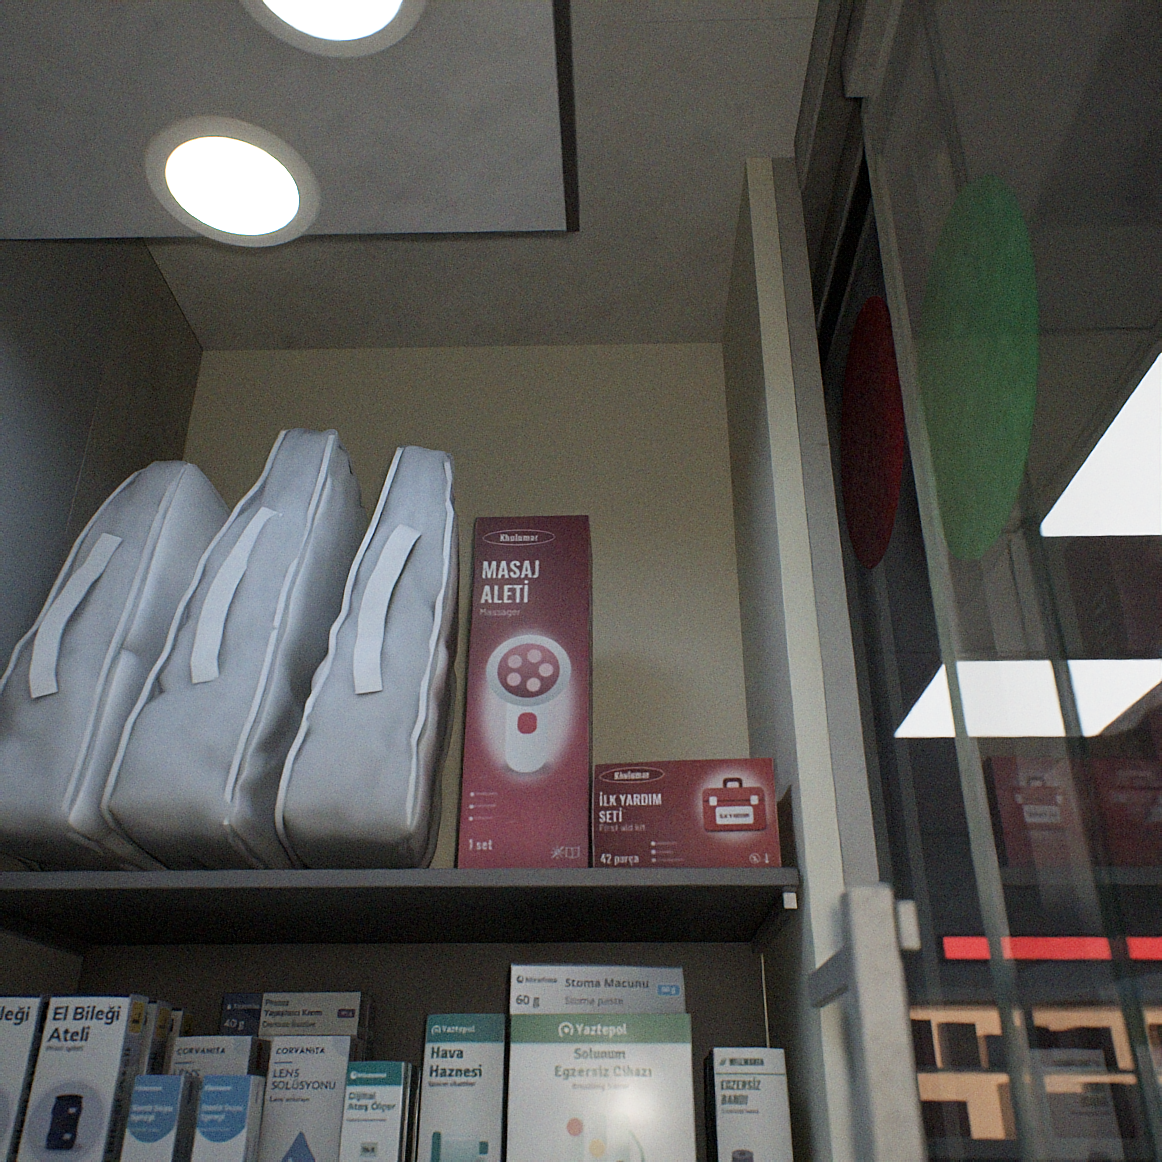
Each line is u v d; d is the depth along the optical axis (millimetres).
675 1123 890
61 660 1036
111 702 1028
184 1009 1079
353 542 1254
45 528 1171
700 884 947
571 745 1058
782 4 1125
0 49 854
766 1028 1192
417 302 1529
